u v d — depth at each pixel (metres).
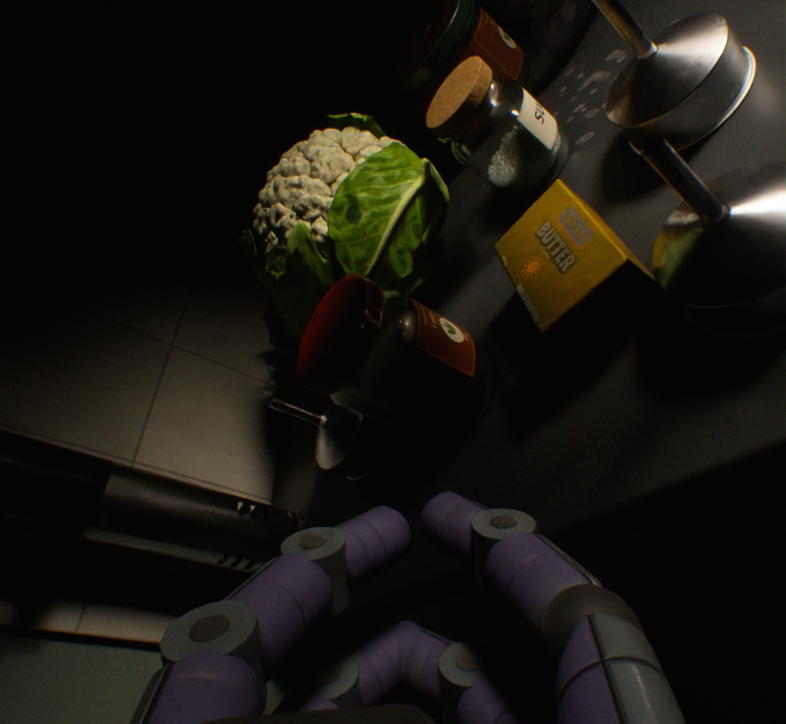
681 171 0.208
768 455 0.222
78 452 0.393
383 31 0.557
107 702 0.408
